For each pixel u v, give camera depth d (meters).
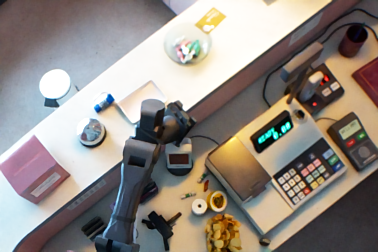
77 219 1.466
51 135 1.201
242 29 1.076
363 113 1.228
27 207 1.197
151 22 2.270
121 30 2.316
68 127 1.189
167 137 0.988
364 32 1.174
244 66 1.065
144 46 1.151
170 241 1.368
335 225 1.889
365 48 1.243
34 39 2.472
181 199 1.372
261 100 1.329
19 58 2.486
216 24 1.097
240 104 1.348
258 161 1.234
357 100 1.237
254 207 1.256
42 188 1.123
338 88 1.233
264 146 1.213
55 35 2.434
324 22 1.239
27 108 2.428
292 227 1.261
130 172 0.928
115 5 2.346
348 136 1.197
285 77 0.956
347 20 1.268
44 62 2.433
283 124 1.185
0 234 1.211
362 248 1.841
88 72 2.344
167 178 1.393
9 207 1.213
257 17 1.067
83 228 1.403
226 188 1.301
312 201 1.251
